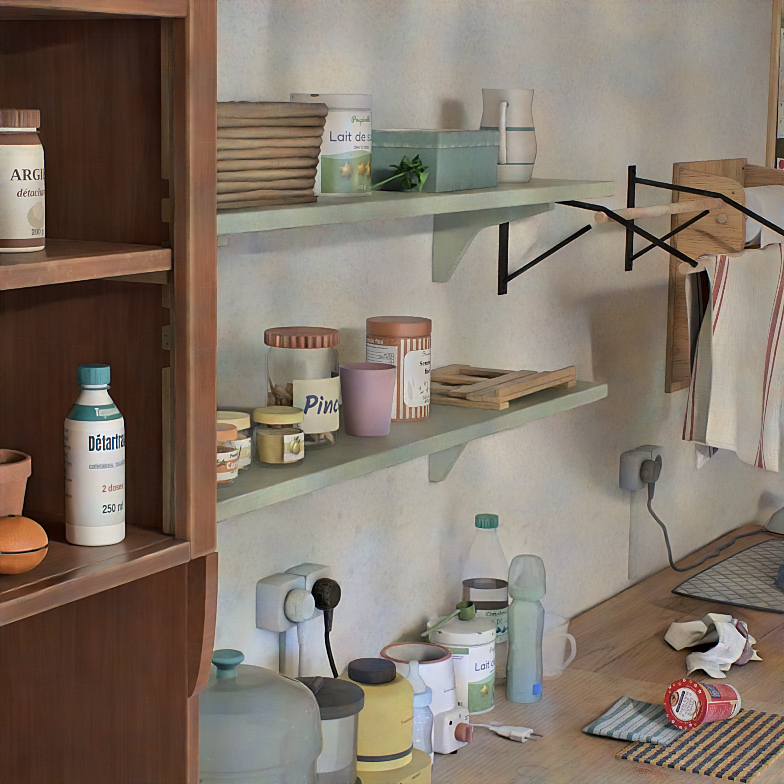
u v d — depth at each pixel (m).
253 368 2.472
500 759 2.606
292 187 2.157
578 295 3.331
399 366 2.512
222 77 2.355
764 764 2.590
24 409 1.941
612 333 3.475
